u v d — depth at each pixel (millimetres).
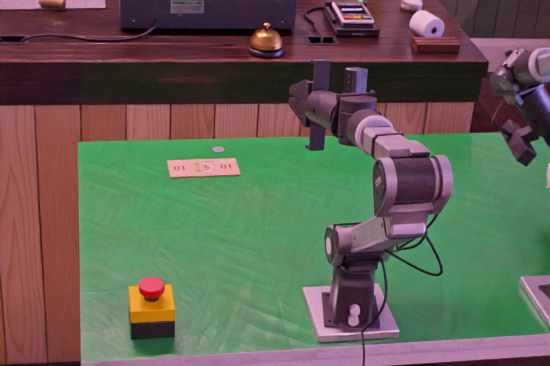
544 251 1909
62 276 2464
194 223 1918
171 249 1837
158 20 2346
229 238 1880
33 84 2210
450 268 1839
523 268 1854
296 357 1618
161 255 1818
